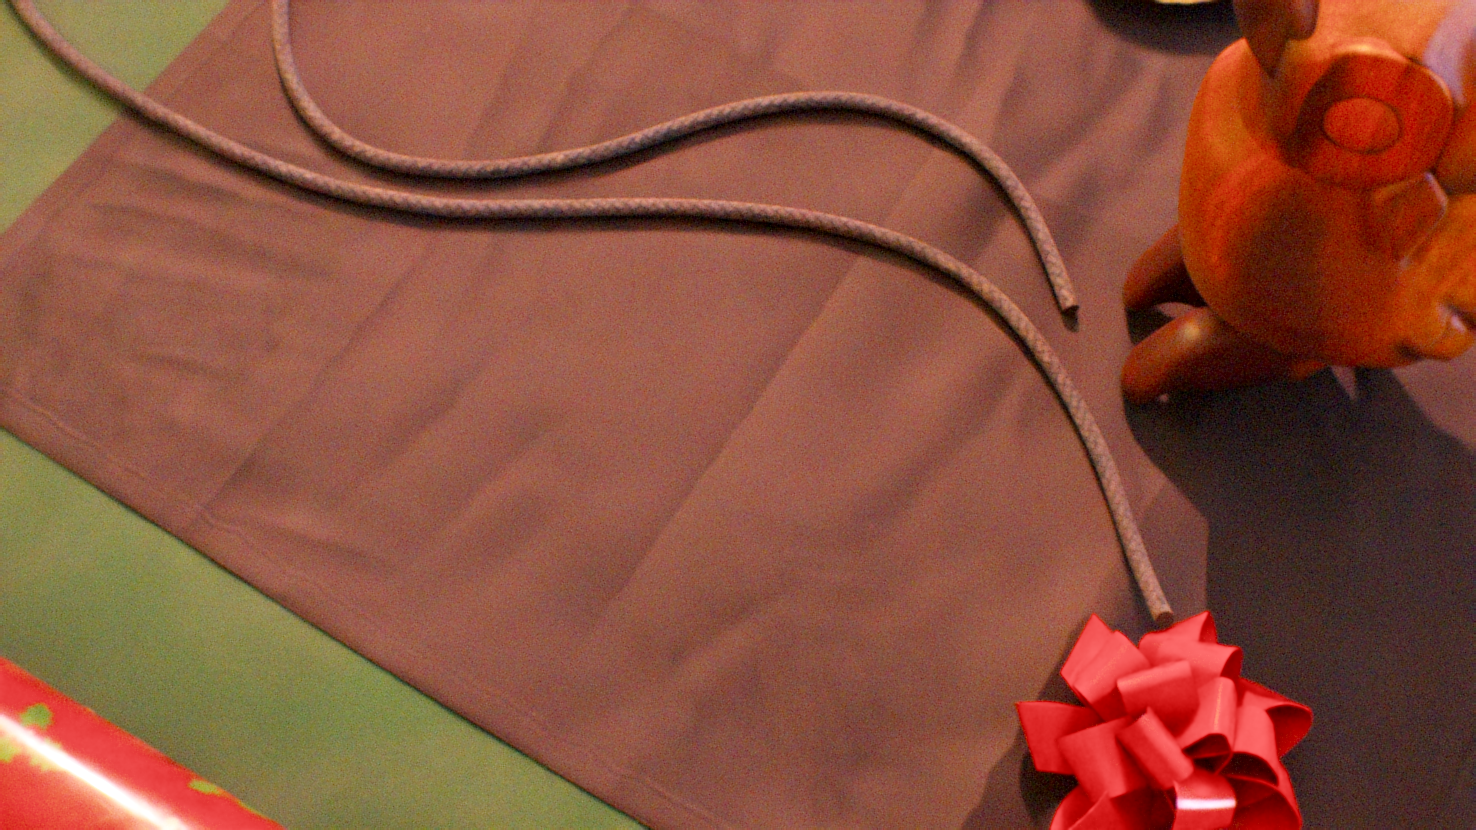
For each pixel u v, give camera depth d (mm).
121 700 489
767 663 493
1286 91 414
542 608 499
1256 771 459
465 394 528
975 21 587
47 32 580
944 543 508
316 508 512
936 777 479
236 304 541
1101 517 511
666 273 546
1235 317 467
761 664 493
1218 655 462
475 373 531
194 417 525
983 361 533
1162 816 465
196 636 497
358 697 489
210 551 506
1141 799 463
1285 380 516
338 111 572
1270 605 500
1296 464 519
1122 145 566
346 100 574
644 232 552
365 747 483
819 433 523
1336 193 436
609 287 544
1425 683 490
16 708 442
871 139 567
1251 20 416
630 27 586
